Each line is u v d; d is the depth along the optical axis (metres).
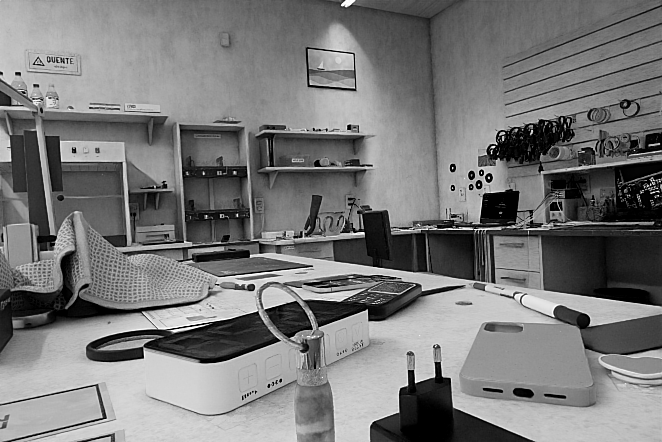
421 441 0.212
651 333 0.404
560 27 3.303
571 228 2.647
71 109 2.909
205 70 3.547
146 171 3.349
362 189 4.160
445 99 4.393
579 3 3.168
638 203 2.759
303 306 0.190
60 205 3.046
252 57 3.716
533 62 3.495
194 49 3.512
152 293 0.662
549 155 3.215
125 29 3.298
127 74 3.300
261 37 3.752
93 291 0.624
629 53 2.881
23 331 0.567
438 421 0.227
